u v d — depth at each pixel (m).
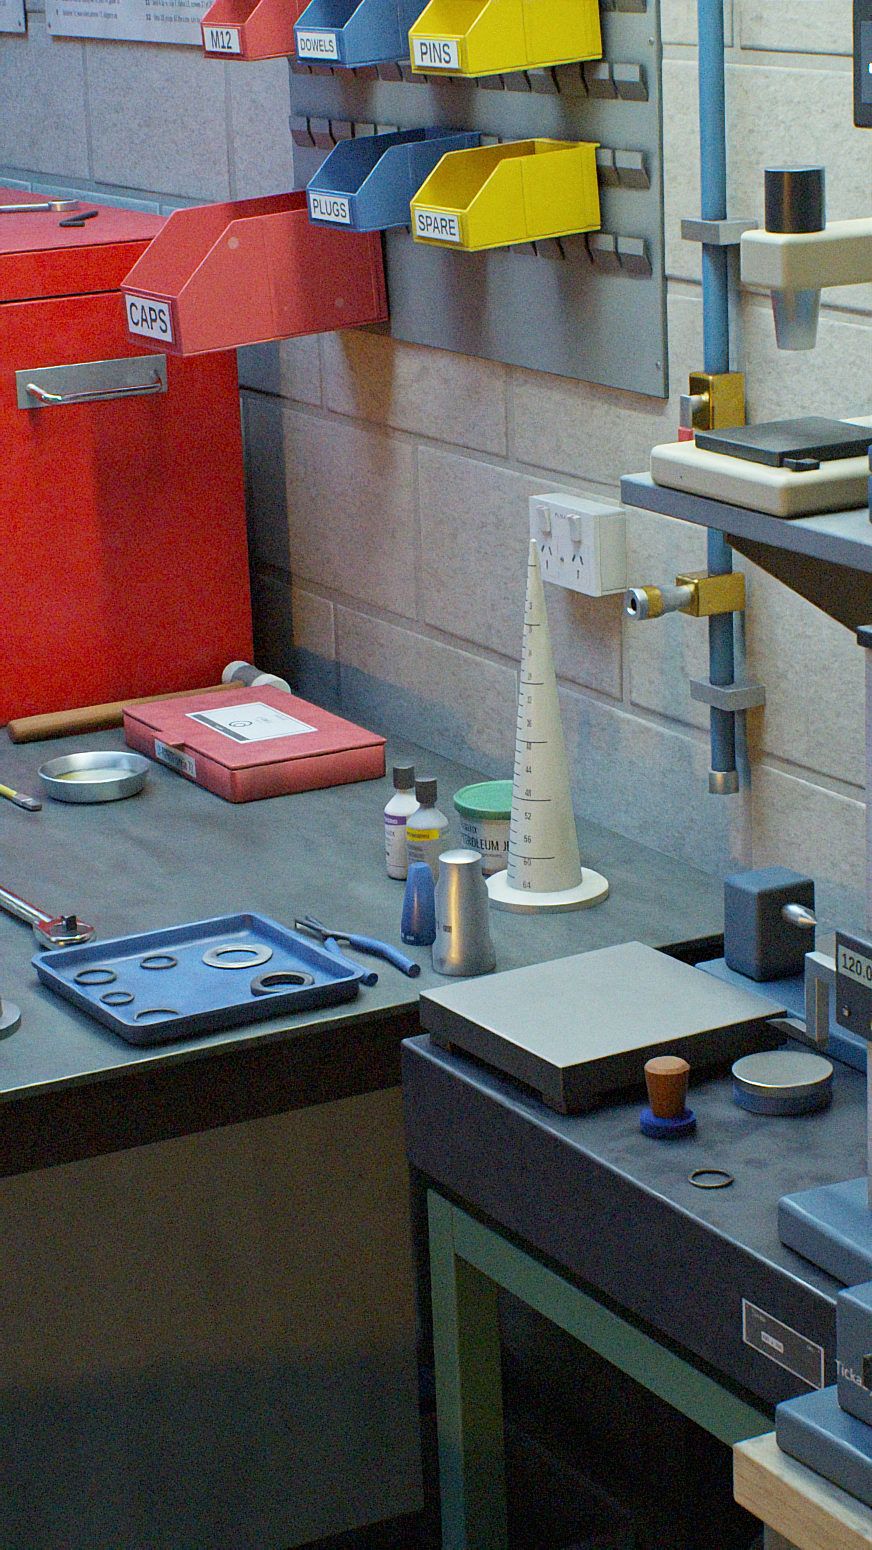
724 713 2.855
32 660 3.480
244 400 3.692
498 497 3.207
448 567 3.322
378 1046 2.621
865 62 2.448
